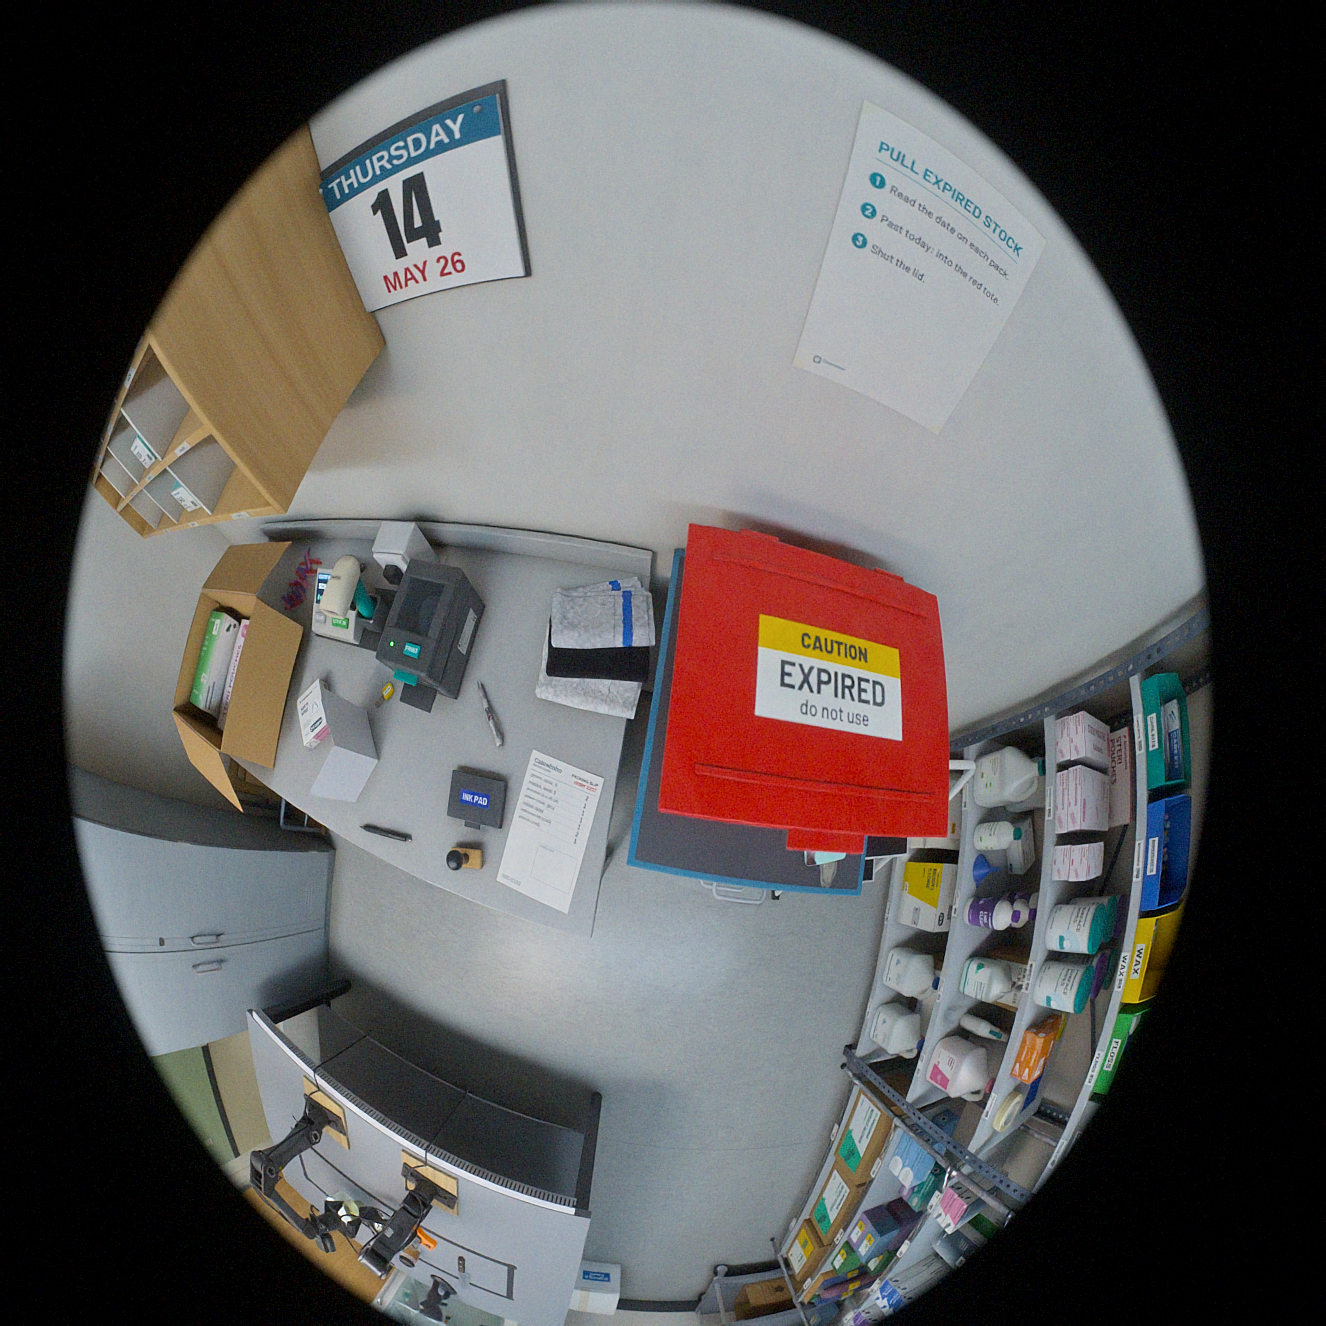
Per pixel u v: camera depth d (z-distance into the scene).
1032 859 0.856
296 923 1.106
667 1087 1.262
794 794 0.387
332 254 0.196
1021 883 0.914
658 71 0.093
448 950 1.388
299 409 0.262
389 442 0.546
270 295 0.148
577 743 0.704
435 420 0.505
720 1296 0.632
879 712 0.408
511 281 0.306
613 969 1.397
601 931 1.434
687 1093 1.252
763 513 0.584
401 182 0.159
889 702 0.411
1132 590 0.269
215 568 0.616
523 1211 0.567
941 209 0.118
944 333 0.228
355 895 1.415
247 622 0.693
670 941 1.427
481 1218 0.540
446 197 0.192
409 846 0.651
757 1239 0.946
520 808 0.675
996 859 0.946
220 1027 0.496
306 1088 0.583
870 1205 0.616
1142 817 0.257
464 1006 1.329
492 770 0.690
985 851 0.957
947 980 0.856
